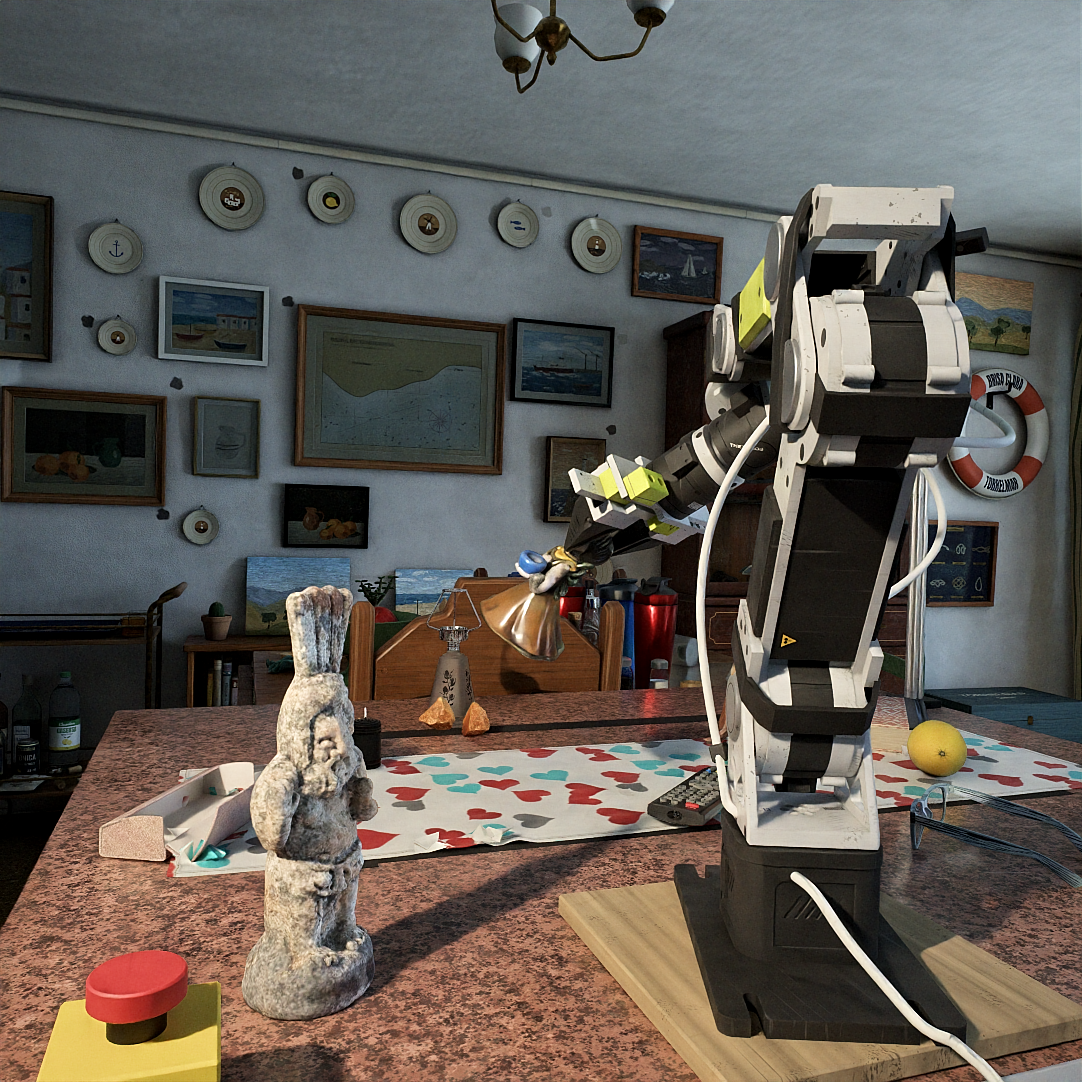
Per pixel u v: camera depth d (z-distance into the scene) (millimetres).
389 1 2380
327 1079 444
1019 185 3520
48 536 3042
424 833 791
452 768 999
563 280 3590
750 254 3849
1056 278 4374
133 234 3085
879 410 411
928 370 406
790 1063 443
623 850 765
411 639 1456
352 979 512
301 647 516
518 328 3517
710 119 3020
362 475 3362
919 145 3179
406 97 2921
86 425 3056
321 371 3294
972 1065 470
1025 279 4314
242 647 2992
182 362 3159
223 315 3185
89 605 3086
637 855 754
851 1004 481
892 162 3333
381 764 1007
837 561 502
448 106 2977
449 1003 516
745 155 3305
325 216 3288
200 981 533
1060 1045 490
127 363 3105
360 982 518
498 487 3527
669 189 3661
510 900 658
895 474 478
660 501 761
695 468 737
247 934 594
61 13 2481
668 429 3691
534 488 3573
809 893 508
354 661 1424
